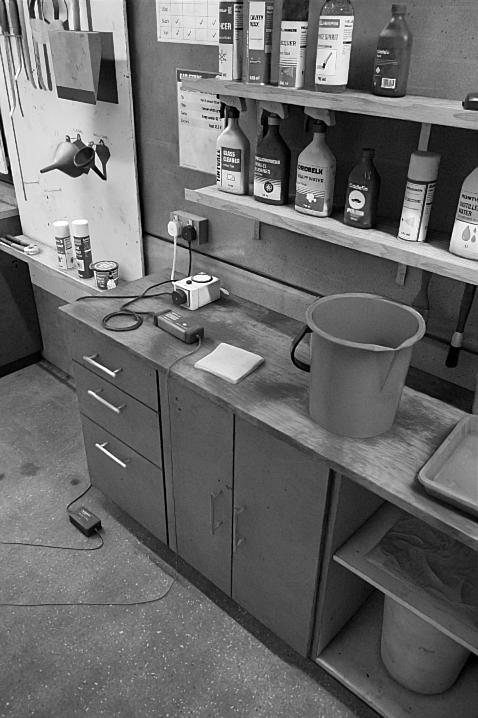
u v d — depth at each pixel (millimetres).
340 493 1411
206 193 1735
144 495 2084
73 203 2519
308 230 1481
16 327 3174
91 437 2209
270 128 1561
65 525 2330
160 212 2201
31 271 3027
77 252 2415
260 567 1735
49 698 1750
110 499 2302
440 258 1310
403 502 1228
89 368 2012
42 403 3038
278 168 1582
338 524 1477
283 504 1544
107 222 2398
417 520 1621
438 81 1349
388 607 1599
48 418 2929
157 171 2127
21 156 2670
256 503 1627
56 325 3140
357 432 1385
